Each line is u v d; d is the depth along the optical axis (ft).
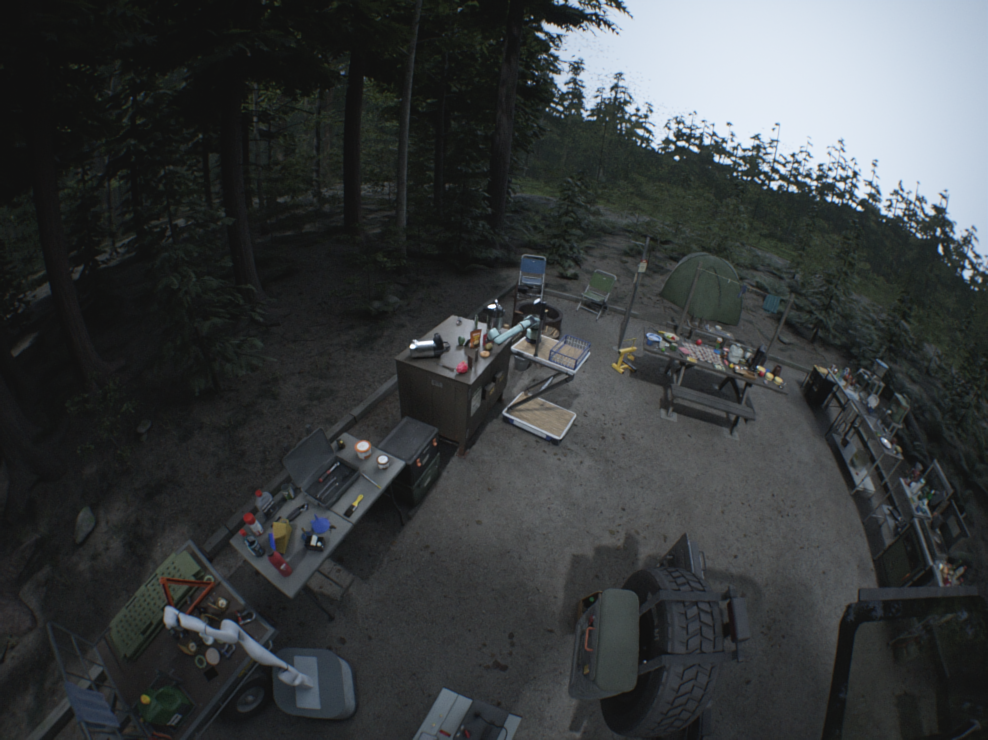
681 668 2.430
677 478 10.821
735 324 24.323
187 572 4.146
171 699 1.762
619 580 7.645
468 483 10.152
